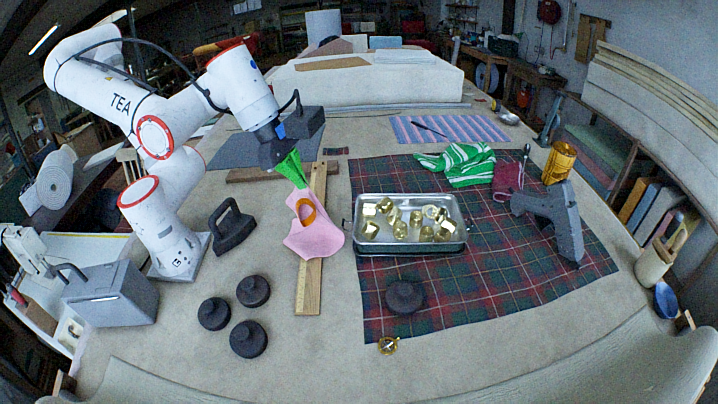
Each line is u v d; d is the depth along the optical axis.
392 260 0.571
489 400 0.313
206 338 0.430
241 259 0.592
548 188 0.509
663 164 0.851
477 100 1.358
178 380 0.350
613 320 0.352
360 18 9.250
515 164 0.718
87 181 1.307
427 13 6.717
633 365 0.242
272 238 0.643
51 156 1.052
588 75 1.435
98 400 0.245
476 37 3.825
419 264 0.557
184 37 8.925
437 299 0.485
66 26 2.395
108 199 1.647
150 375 0.344
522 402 0.294
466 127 1.074
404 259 0.571
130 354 0.369
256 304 0.483
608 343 0.317
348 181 0.812
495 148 0.934
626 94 1.093
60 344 0.371
